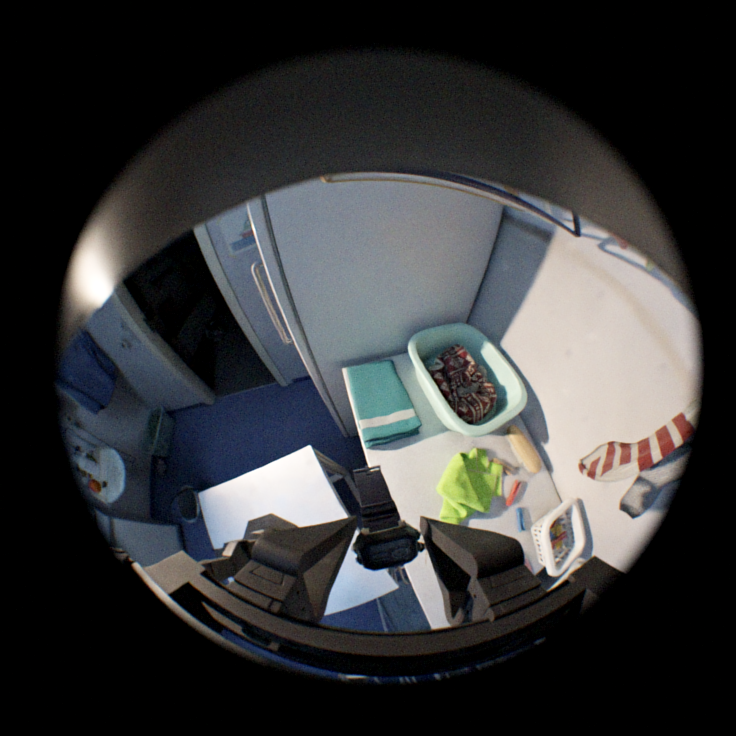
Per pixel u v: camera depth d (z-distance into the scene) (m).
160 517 0.562
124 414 0.662
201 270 2.161
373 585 0.251
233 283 0.763
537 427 0.417
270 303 0.408
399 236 0.342
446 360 0.533
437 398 0.409
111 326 0.394
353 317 0.484
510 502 0.321
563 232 0.209
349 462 1.186
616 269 0.128
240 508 0.348
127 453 0.562
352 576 0.267
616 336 0.167
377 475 0.116
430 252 0.390
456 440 0.450
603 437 0.201
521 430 0.451
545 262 0.289
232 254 0.648
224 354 1.797
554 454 0.348
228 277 0.725
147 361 0.754
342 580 0.257
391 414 0.478
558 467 0.328
